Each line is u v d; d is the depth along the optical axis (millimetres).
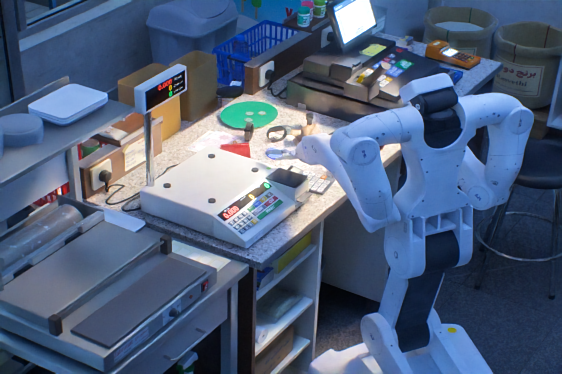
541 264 4578
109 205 3327
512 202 4992
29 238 2966
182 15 5269
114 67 5634
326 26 4278
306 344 3706
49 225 3022
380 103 3744
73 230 3010
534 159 4164
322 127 3791
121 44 5613
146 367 2809
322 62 3838
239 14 5798
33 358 2734
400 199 3041
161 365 2873
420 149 2908
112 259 2914
